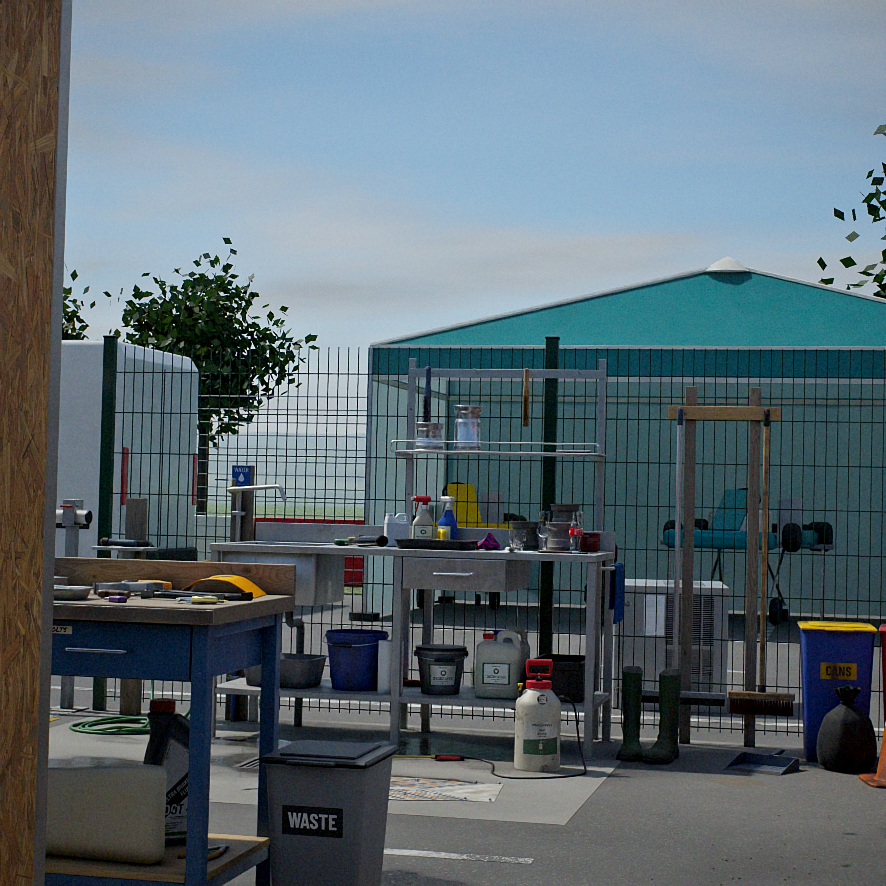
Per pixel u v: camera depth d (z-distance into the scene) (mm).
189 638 4041
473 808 6113
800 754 7655
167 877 4033
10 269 1975
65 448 16447
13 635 2006
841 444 17404
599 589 7988
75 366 16456
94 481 16369
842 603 17345
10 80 1963
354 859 4139
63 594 4122
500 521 17615
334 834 4141
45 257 2086
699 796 6488
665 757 7284
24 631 2041
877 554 17296
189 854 4020
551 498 8134
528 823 5862
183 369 17815
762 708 7739
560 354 15032
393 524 7839
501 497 17623
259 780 4512
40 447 2082
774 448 17553
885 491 17305
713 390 17710
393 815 5950
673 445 17781
